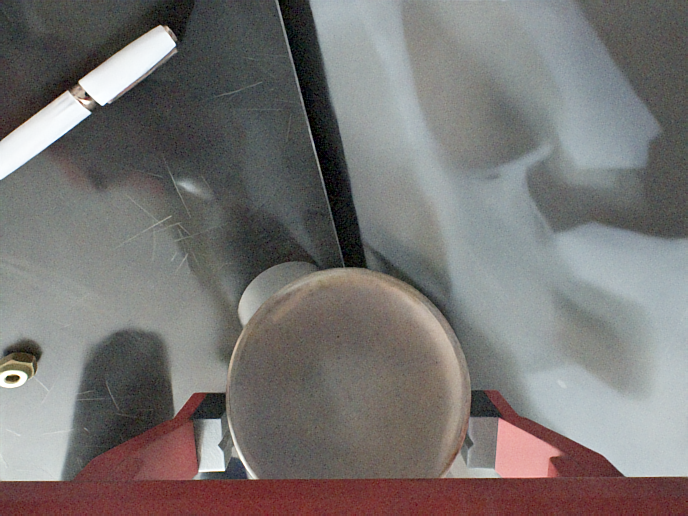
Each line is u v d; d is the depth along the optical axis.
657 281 0.101
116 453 0.084
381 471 0.102
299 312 0.125
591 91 0.095
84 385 0.235
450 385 0.104
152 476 0.089
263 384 0.115
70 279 0.201
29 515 0.059
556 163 0.113
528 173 0.124
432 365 0.113
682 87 0.078
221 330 0.266
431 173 0.175
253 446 0.099
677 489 0.062
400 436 0.113
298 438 0.114
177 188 0.205
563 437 0.088
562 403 0.163
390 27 0.155
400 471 0.098
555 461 0.079
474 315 0.197
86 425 0.250
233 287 0.254
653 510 0.058
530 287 0.148
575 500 0.060
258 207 0.234
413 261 0.235
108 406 0.251
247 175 0.221
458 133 0.146
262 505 0.060
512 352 0.180
